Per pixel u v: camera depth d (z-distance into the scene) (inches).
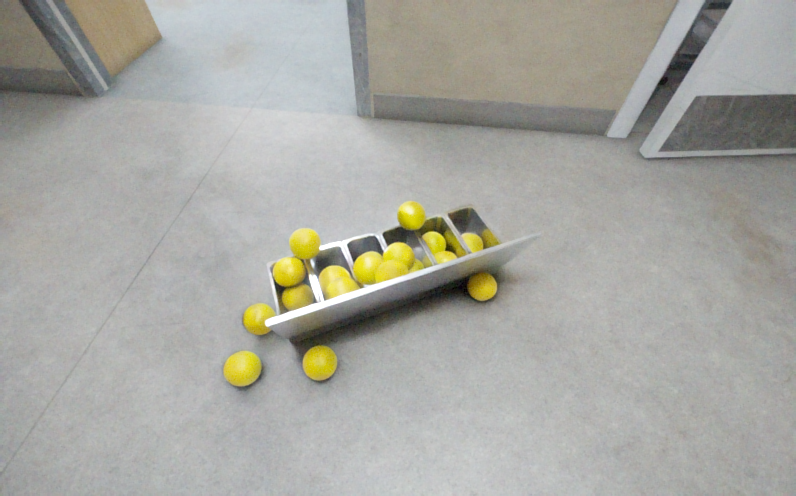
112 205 38.03
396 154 44.51
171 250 34.53
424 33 40.63
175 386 26.72
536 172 42.99
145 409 25.69
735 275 34.23
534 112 46.47
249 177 41.26
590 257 35.17
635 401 26.82
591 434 25.35
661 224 38.15
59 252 34.08
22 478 22.99
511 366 28.25
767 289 33.32
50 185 39.69
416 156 44.36
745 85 37.94
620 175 43.00
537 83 43.74
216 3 74.18
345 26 68.43
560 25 38.72
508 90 44.76
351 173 42.10
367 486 23.15
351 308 25.17
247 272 33.16
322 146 45.17
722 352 29.38
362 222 37.34
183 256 34.12
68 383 26.68
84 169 41.46
